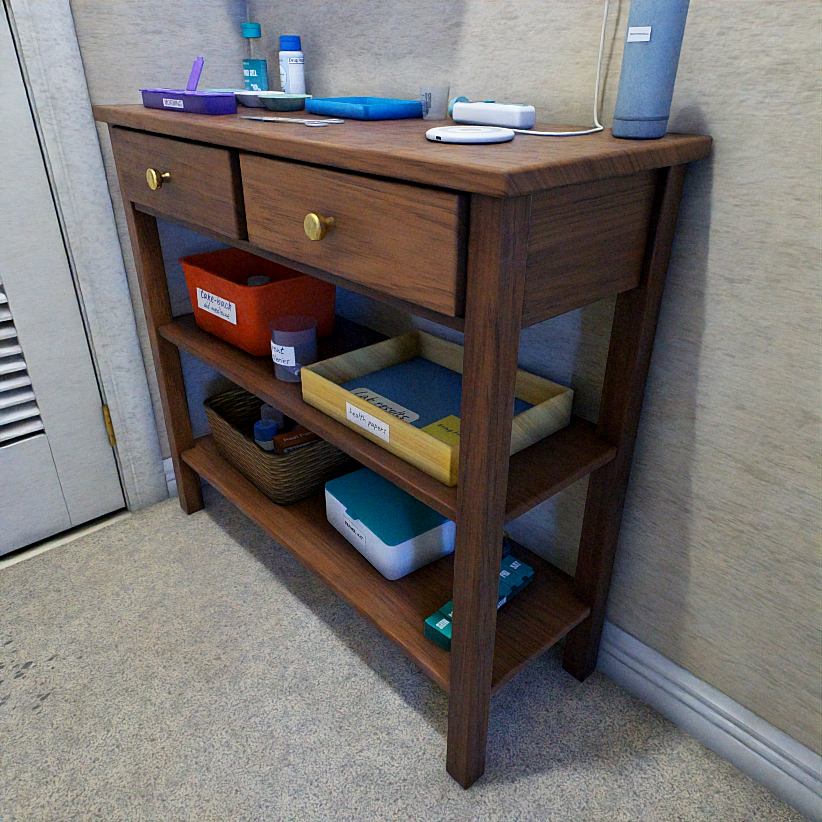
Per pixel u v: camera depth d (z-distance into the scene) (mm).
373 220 696
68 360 1316
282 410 1020
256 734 1021
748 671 931
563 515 1098
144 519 1488
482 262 616
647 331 834
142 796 940
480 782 955
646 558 999
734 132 735
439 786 949
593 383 973
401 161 634
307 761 982
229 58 1323
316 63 1213
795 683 885
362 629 1203
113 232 1276
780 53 684
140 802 933
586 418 1002
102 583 1310
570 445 905
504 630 988
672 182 750
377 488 1175
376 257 711
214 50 1300
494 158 601
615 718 1046
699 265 806
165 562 1363
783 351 766
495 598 812
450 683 885
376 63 1102
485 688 876
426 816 913
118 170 1186
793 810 927
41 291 1242
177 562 1362
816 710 875
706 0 719
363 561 1121
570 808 924
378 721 1039
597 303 927
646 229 772
